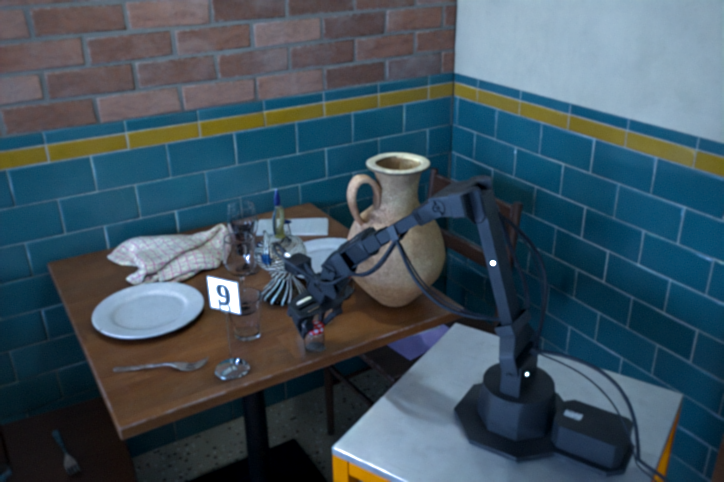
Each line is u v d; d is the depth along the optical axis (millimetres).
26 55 1678
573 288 2122
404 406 1275
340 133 2219
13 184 1765
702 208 1683
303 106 2116
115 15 1748
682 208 1731
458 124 2417
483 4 2170
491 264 1122
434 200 1105
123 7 1755
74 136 1800
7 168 1747
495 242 1112
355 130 2244
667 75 1680
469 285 2587
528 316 1171
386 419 1242
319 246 1905
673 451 1938
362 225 1529
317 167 2220
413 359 1937
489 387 1190
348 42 2118
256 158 2095
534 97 2074
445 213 1105
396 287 1524
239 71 1970
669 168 1735
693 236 1722
